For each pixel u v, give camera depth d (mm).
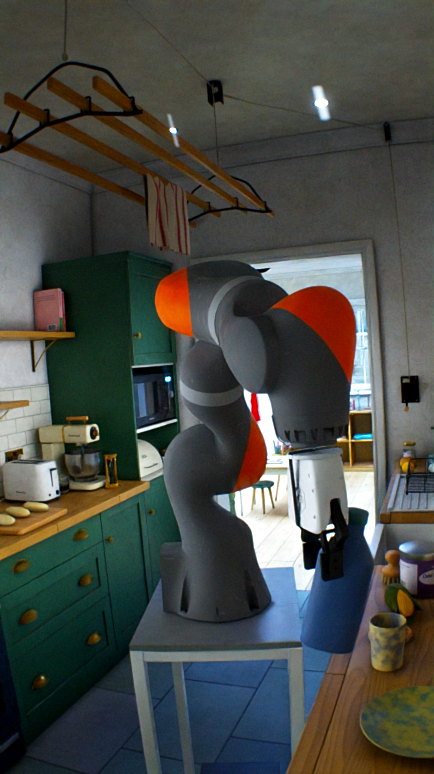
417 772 742
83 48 2075
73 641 2423
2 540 2094
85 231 3738
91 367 3202
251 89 2599
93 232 3815
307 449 786
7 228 2993
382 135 3144
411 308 3188
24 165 3108
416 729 844
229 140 3280
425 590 1378
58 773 1917
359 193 3239
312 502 741
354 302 7589
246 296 871
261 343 715
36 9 1752
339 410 743
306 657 2799
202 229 3562
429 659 1078
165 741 2143
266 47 2193
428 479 2630
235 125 3051
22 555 2152
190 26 1993
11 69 2157
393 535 2165
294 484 774
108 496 2795
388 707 913
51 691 2230
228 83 2520
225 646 1162
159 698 2483
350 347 747
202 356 1180
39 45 2002
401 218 3172
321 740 856
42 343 3275
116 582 2817
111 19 1888
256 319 735
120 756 2040
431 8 1875
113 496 2787
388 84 2566
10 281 3017
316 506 734
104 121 1457
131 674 2714
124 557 2912
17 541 2080
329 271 7669
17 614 2097
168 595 1340
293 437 748
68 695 2399
